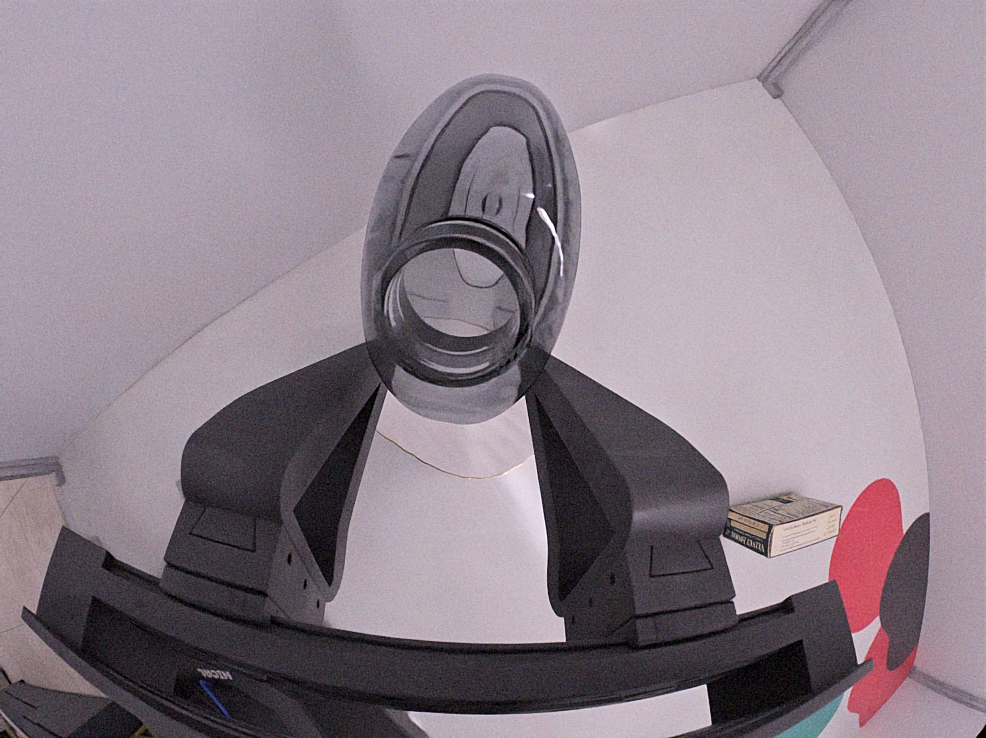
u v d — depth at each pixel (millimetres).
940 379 355
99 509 366
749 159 431
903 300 396
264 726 272
